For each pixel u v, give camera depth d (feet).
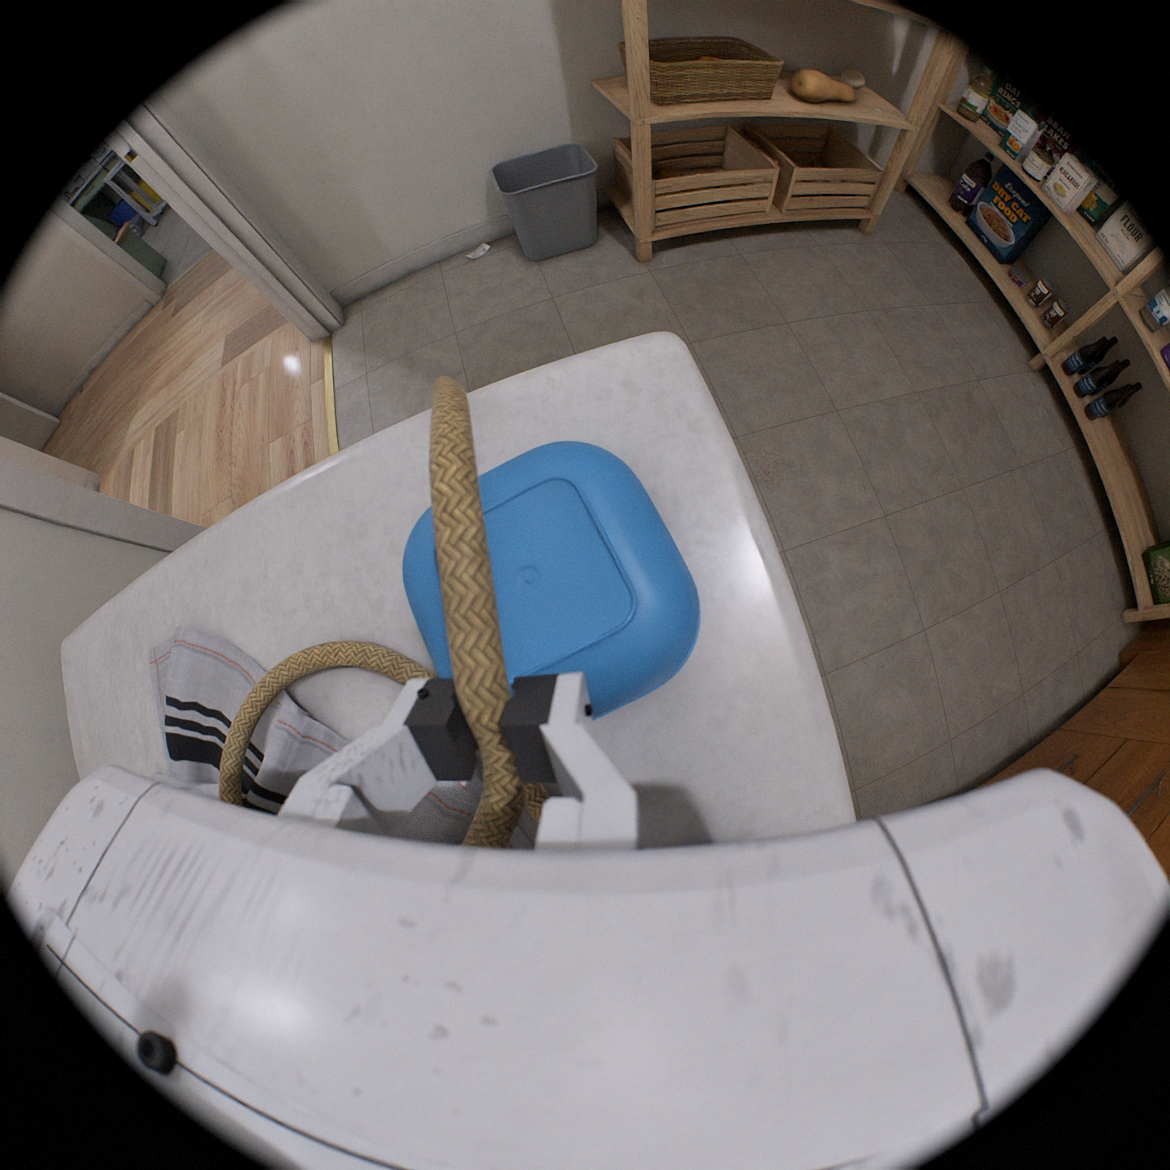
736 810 0.521
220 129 1.482
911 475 3.251
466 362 3.783
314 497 0.639
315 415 3.910
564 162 3.158
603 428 0.602
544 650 0.424
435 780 0.296
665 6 1.561
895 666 3.082
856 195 3.237
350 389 3.898
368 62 1.579
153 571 0.677
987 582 3.059
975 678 2.975
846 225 3.646
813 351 3.476
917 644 3.081
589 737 0.245
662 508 0.580
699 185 2.934
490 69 2.017
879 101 2.068
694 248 3.740
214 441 4.080
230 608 0.634
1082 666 2.802
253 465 3.934
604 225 3.884
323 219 2.927
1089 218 1.638
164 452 4.216
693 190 3.306
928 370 3.346
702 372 3.543
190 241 5.189
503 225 3.826
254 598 0.630
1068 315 2.838
